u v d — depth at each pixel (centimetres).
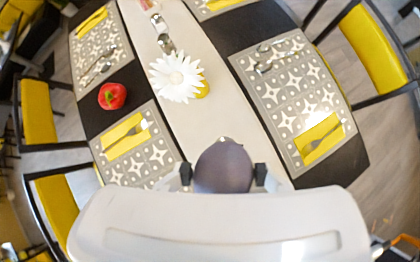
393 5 112.8
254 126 43.3
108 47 49.3
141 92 46.9
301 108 42.3
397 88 39.6
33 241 126.8
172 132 45.1
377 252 5.2
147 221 9.0
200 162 15.1
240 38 46.0
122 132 45.5
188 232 8.4
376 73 47.3
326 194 9.7
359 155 39.7
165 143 44.5
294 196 10.1
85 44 50.9
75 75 49.8
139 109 46.0
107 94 40.9
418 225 80.2
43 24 115.8
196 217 9.4
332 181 40.0
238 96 44.3
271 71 43.9
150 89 46.8
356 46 51.1
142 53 48.0
